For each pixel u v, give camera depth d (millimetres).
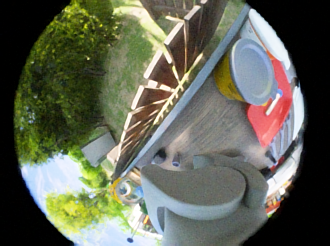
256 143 99
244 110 101
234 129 126
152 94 297
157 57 149
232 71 51
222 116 131
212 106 134
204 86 126
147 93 249
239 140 126
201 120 155
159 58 150
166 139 210
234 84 58
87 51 479
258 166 101
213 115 140
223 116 130
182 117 170
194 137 177
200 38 219
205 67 71
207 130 157
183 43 167
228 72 60
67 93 567
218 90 115
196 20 85
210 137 160
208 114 144
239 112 109
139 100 233
